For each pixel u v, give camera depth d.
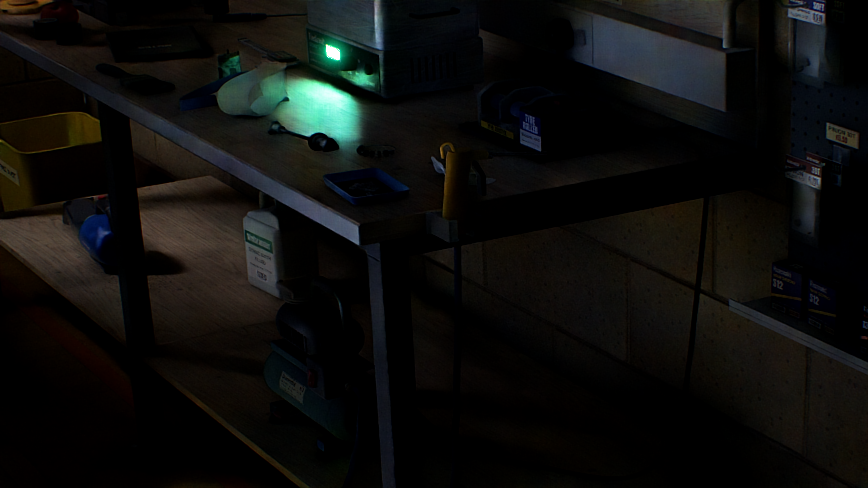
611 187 2.762
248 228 3.908
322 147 2.894
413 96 3.193
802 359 2.926
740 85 2.807
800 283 2.691
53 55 3.555
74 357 4.243
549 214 2.756
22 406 4.003
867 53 2.586
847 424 2.871
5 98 5.324
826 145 2.709
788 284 2.714
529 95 2.932
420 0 3.103
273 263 3.865
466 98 3.171
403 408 2.760
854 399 2.842
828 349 2.605
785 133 2.825
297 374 3.252
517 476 3.125
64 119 4.903
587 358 3.464
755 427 3.076
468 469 3.155
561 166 2.807
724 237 3.021
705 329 3.127
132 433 3.863
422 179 2.771
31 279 4.716
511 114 2.930
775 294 2.744
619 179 2.764
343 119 3.077
